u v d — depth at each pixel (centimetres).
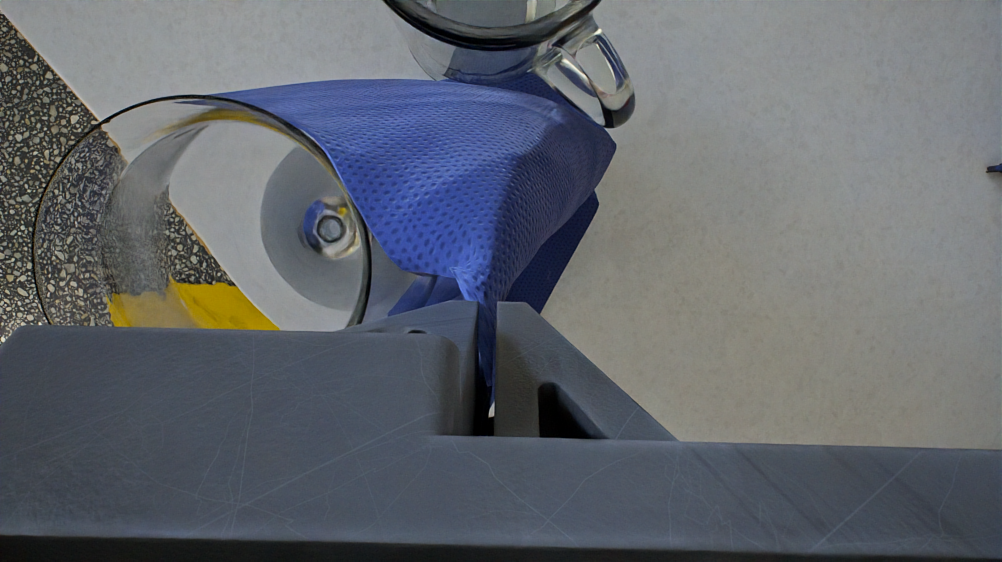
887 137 31.7
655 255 31.9
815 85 31.2
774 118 31.3
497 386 7.9
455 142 13.2
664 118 31.0
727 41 30.7
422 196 11.4
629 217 31.5
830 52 31.0
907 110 31.5
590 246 31.6
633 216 31.5
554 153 15.5
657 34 30.5
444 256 10.4
